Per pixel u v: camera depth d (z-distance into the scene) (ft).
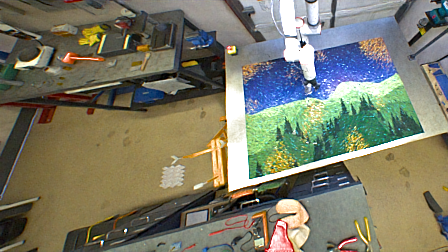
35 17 3.553
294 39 2.200
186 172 5.403
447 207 5.062
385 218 4.960
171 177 5.328
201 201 4.216
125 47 3.499
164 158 5.555
